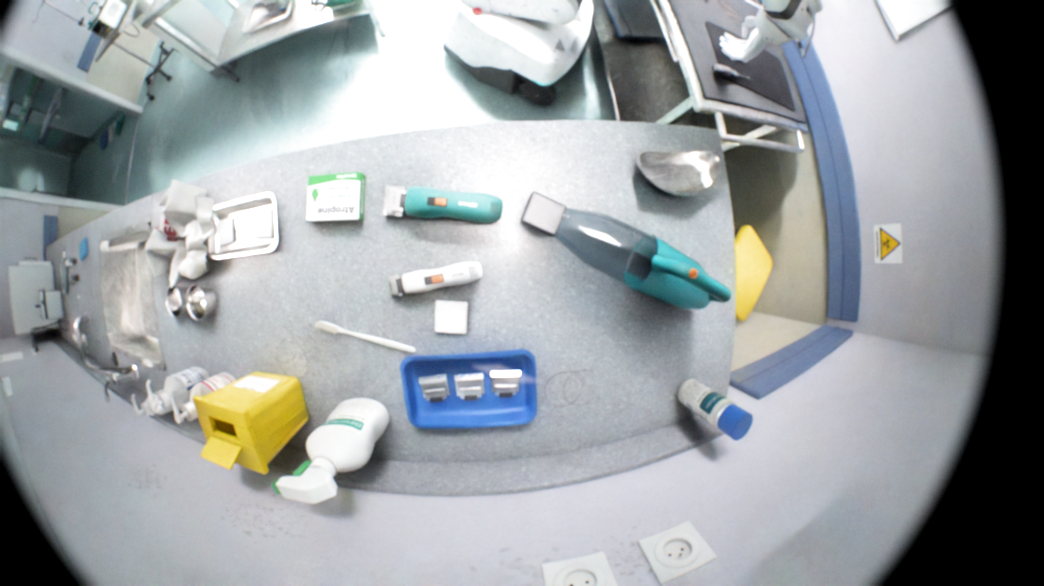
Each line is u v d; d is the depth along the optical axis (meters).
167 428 0.372
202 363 0.459
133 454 0.223
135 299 0.630
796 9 0.202
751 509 0.186
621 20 1.097
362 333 0.463
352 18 1.417
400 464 0.442
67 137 1.004
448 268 0.440
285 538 0.228
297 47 1.413
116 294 0.534
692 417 0.450
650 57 1.146
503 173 0.471
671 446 0.387
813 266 0.666
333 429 0.345
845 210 0.491
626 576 0.175
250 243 0.465
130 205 0.474
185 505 0.195
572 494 0.355
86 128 1.165
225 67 1.247
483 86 1.395
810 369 0.423
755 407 0.410
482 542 0.276
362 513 0.321
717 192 0.470
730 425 0.297
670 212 0.468
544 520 0.308
